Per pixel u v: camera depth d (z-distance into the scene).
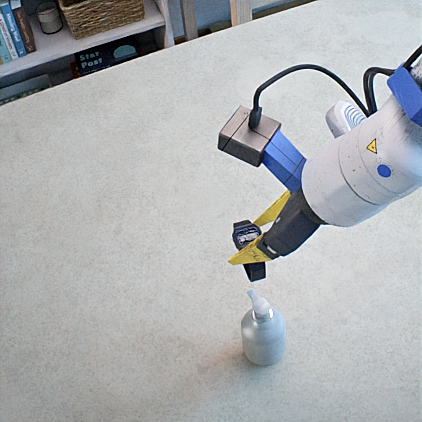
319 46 1.306
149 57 1.312
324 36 1.330
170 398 0.777
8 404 0.762
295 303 0.883
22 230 1.000
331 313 0.865
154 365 0.817
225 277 0.923
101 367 0.814
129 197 1.046
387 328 0.838
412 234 0.955
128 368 0.814
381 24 1.351
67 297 0.904
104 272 0.937
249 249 0.570
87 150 1.129
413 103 0.412
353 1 1.418
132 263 0.949
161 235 0.986
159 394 0.782
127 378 0.801
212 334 0.852
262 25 1.369
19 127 1.182
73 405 0.767
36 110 1.215
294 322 0.859
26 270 0.941
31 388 0.785
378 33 1.328
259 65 1.273
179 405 0.769
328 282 0.905
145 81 1.258
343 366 0.800
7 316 0.876
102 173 1.087
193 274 0.930
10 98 2.164
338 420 0.738
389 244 0.946
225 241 0.972
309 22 1.368
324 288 0.898
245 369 0.808
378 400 0.754
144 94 1.230
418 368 0.784
